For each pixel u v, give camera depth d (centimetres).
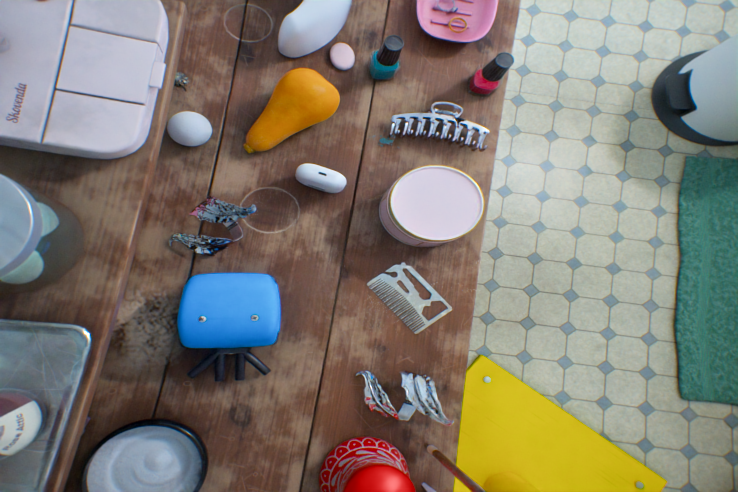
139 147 46.3
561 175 165.5
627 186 167.5
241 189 67.2
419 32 73.3
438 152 71.2
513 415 151.4
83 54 44.3
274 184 67.8
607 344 159.4
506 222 161.2
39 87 43.5
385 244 68.5
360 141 70.1
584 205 165.0
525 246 160.8
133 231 45.6
